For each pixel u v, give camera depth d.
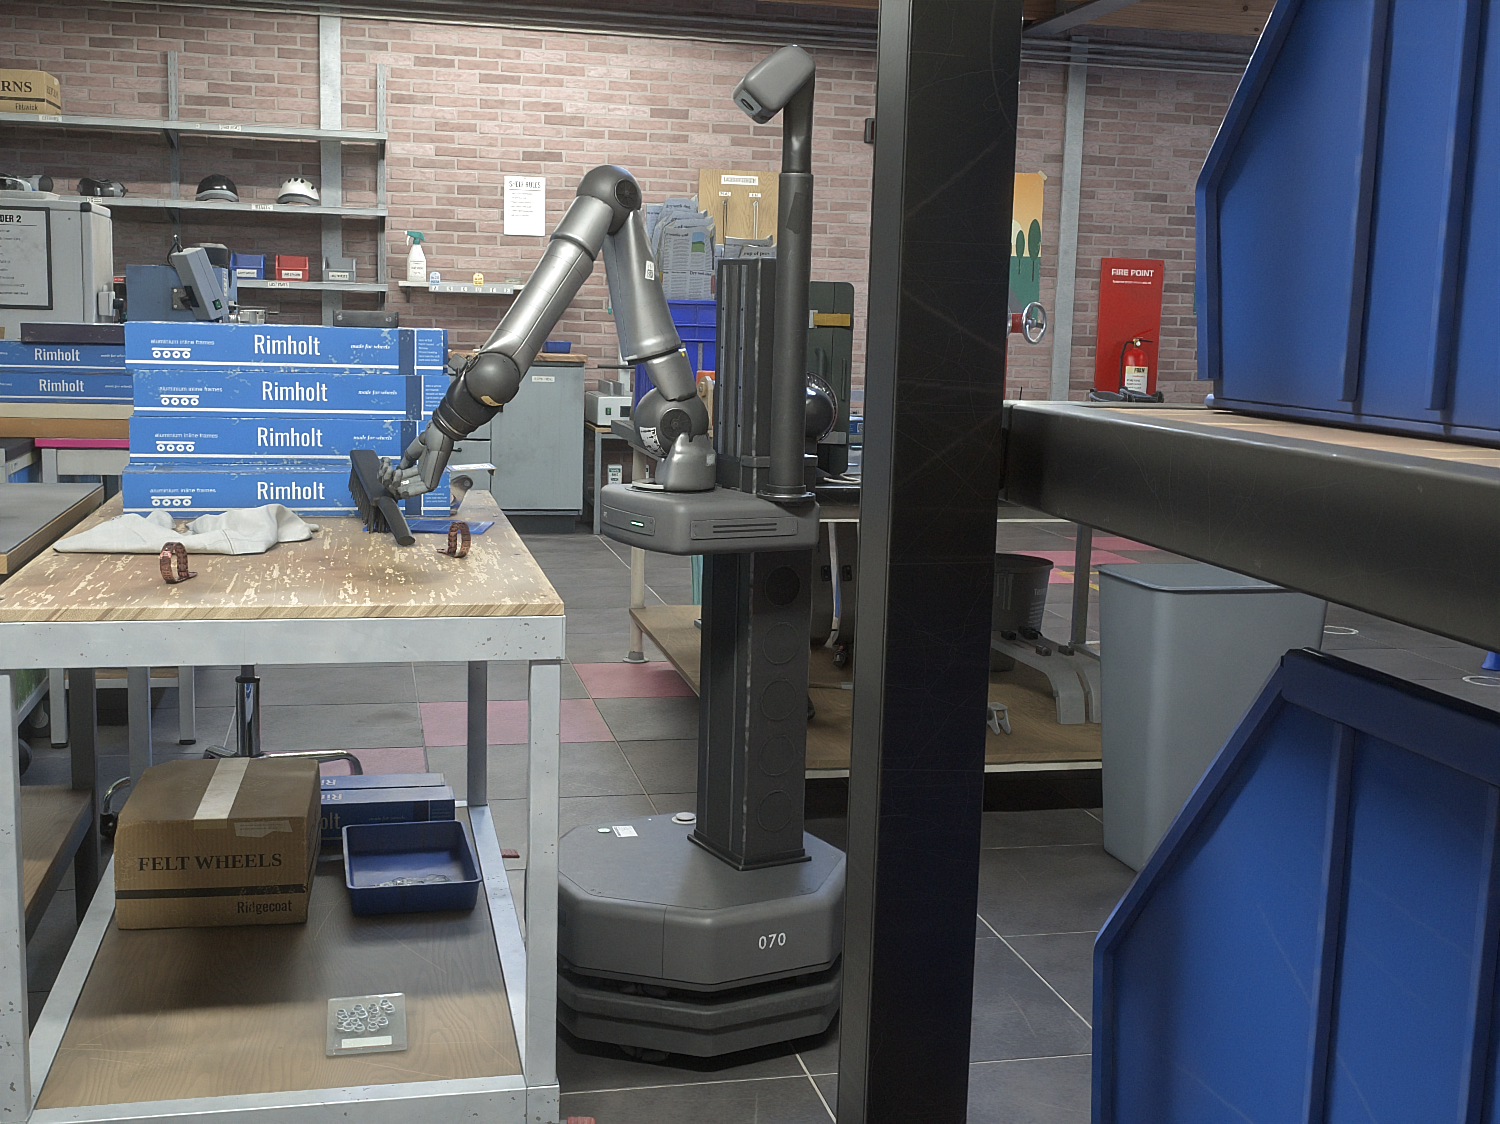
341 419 2.775
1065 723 4.035
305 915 2.570
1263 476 0.327
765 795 2.692
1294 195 0.413
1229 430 0.365
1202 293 0.451
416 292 8.690
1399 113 0.371
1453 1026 0.336
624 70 8.753
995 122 0.434
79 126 8.112
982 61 0.431
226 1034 2.178
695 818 2.945
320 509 2.677
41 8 8.102
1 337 4.790
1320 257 0.402
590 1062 2.559
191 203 7.916
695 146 8.894
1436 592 0.275
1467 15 0.342
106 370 4.146
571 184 8.779
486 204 8.699
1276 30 0.415
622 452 9.053
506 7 8.527
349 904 2.661
